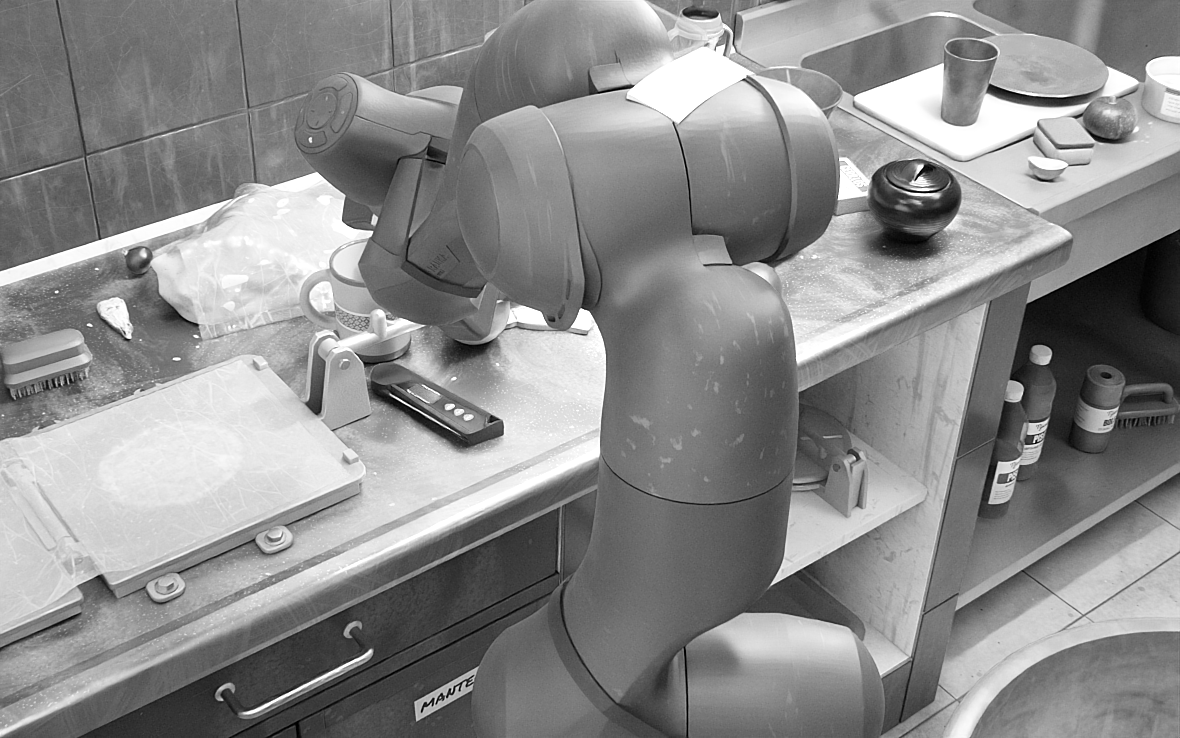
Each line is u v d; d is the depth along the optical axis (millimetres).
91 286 1813
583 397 1670
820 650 946
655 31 906
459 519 1509
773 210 851
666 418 809
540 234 806
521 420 1635
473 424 1599
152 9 1769
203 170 1915
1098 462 2768
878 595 2416
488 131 825
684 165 824
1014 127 2182
